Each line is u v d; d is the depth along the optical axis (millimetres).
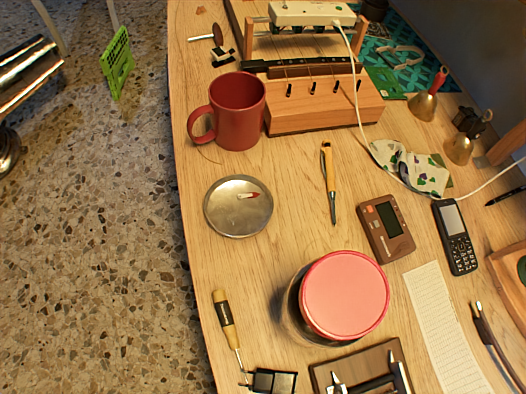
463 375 350
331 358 364
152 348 998
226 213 451
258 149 509
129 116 1489
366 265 289
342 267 287
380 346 352
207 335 371
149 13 1979
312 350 369
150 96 1558
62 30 1890
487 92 597
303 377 350
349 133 538
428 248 444
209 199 457
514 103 537
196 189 469
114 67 1405
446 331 379
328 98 498
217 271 413
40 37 1186
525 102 515
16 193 1241
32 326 976
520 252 429
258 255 428
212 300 394
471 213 478
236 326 380
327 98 498
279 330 380
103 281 1100
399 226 440
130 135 1433
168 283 1125
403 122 563
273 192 474
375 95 512
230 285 406
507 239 457
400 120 565
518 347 372
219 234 438
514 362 362
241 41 598
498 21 535
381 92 590
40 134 1415
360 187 488
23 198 1232
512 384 349
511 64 527
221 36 626
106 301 1063
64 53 1694
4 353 929
